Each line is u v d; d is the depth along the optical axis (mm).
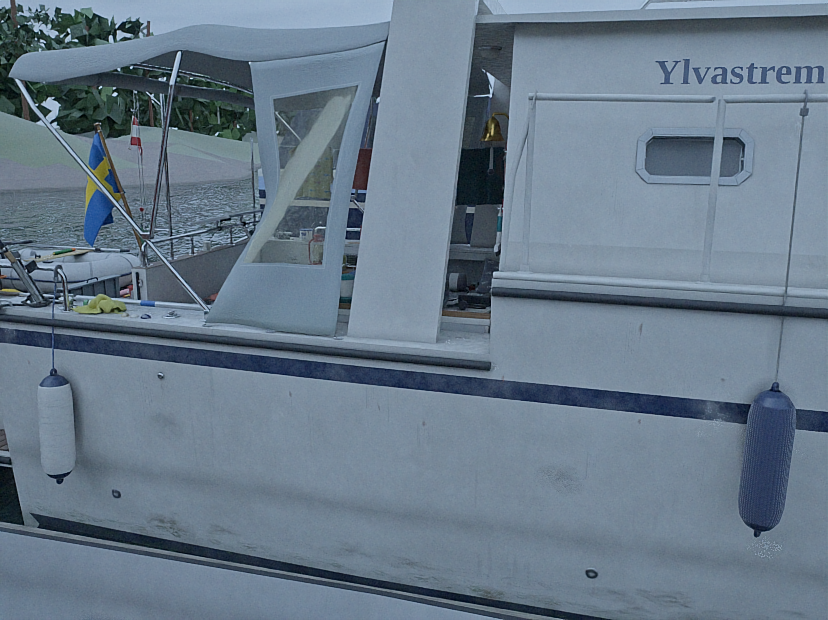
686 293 2417
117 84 3898
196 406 3151
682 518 2674
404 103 2708
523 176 2713
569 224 2677
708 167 2594
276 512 3199
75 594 2458
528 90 2697
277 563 3296
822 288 2488
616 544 2784
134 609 2403
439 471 2894
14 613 2530
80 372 3294
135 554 2380
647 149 2644
